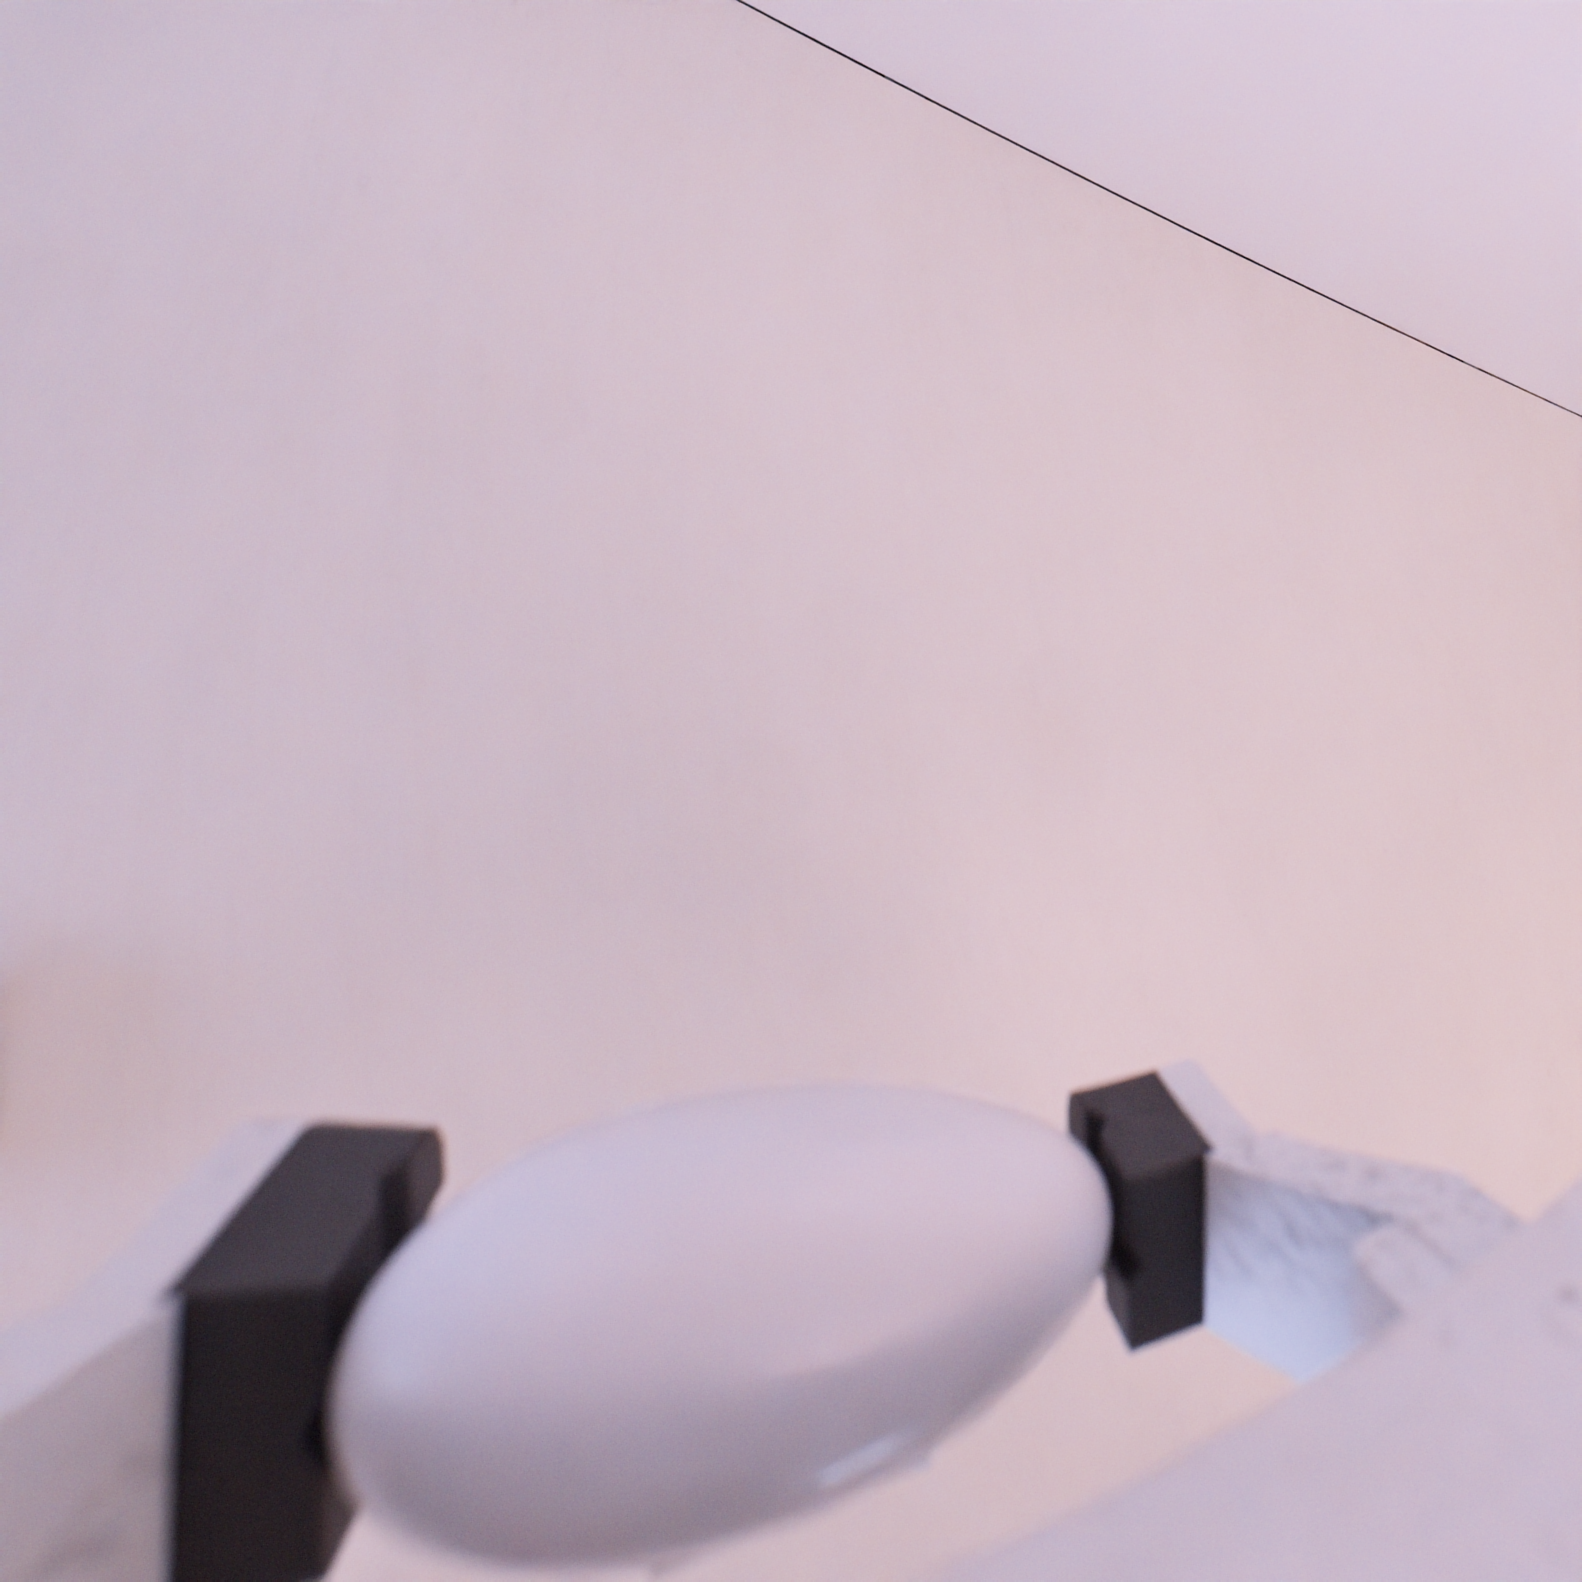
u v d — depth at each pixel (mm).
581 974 163
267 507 142
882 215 402
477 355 227
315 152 193
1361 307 606
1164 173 505
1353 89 459
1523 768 489
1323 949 352
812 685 276
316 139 195
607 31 328
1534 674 538
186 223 142
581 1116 140
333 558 156
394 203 217
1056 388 425
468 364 223
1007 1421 160
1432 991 370
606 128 310
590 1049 153
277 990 92
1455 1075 347
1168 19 424
